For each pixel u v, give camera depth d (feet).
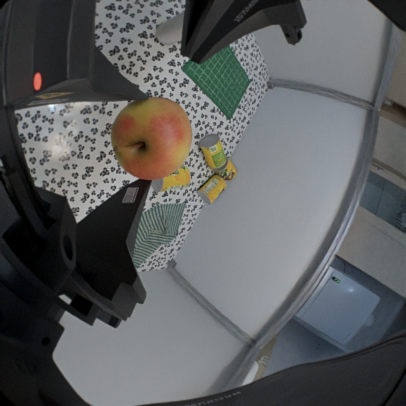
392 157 2.266
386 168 2.490
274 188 1.981
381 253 2.272
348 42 0.841
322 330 2.567
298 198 1.799
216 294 2.033
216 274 2.109
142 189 0.356
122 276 0.212
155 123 0.272
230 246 2.108
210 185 2.119
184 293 2.119
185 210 2.211
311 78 1.738
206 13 0.165
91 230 0.263
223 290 2.001
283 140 2.043
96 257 0.227
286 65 1.787
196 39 0.208
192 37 0.209
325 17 0.738
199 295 2.115
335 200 1.556
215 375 0.990
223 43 0.236
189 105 1.501
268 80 2.232
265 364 1.878
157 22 0.802
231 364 1.184
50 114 0.664
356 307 2.296
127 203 0.322
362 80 1.150
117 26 0.638
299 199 1.790
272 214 1.925
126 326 1.120
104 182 1.224
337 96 1.632
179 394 0.683
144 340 1.080
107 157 1.155
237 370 1.095
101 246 0.244
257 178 2.129
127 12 0.602
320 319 2.682
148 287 1.838
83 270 0.192
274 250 1.810
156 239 1.984
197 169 2.030
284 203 1.876
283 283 1.654
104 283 0.195
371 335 2.276
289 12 0.166
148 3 0.637
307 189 1.761
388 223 2.307
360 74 1.099
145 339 1.097
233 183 2.298
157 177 0.355
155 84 1.142
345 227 1.370
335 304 2.603
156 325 1.332
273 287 1.699
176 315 1.622
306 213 1.713
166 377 0.804
